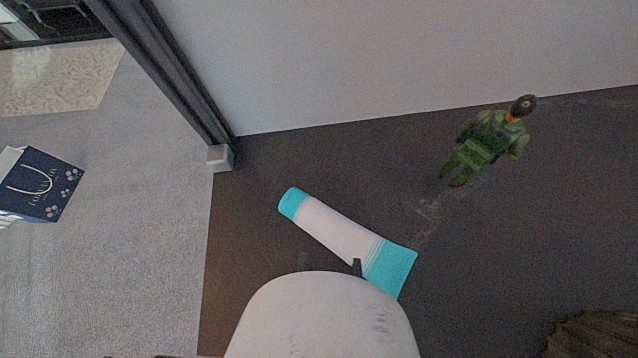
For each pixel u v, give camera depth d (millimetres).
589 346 123
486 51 179
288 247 176
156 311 950
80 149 1352
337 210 189
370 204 190
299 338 71
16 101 1546
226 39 143
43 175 1095
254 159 215
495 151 142
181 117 1442
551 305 153
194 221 1124
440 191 194
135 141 1366
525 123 224
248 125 216
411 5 141
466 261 168
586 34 177
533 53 187
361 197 193
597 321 136
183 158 1298
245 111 199
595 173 197
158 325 926
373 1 136
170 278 1007
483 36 166
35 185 1065
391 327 81
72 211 1170
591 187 191
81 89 1568
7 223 1140
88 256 1063
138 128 1412
